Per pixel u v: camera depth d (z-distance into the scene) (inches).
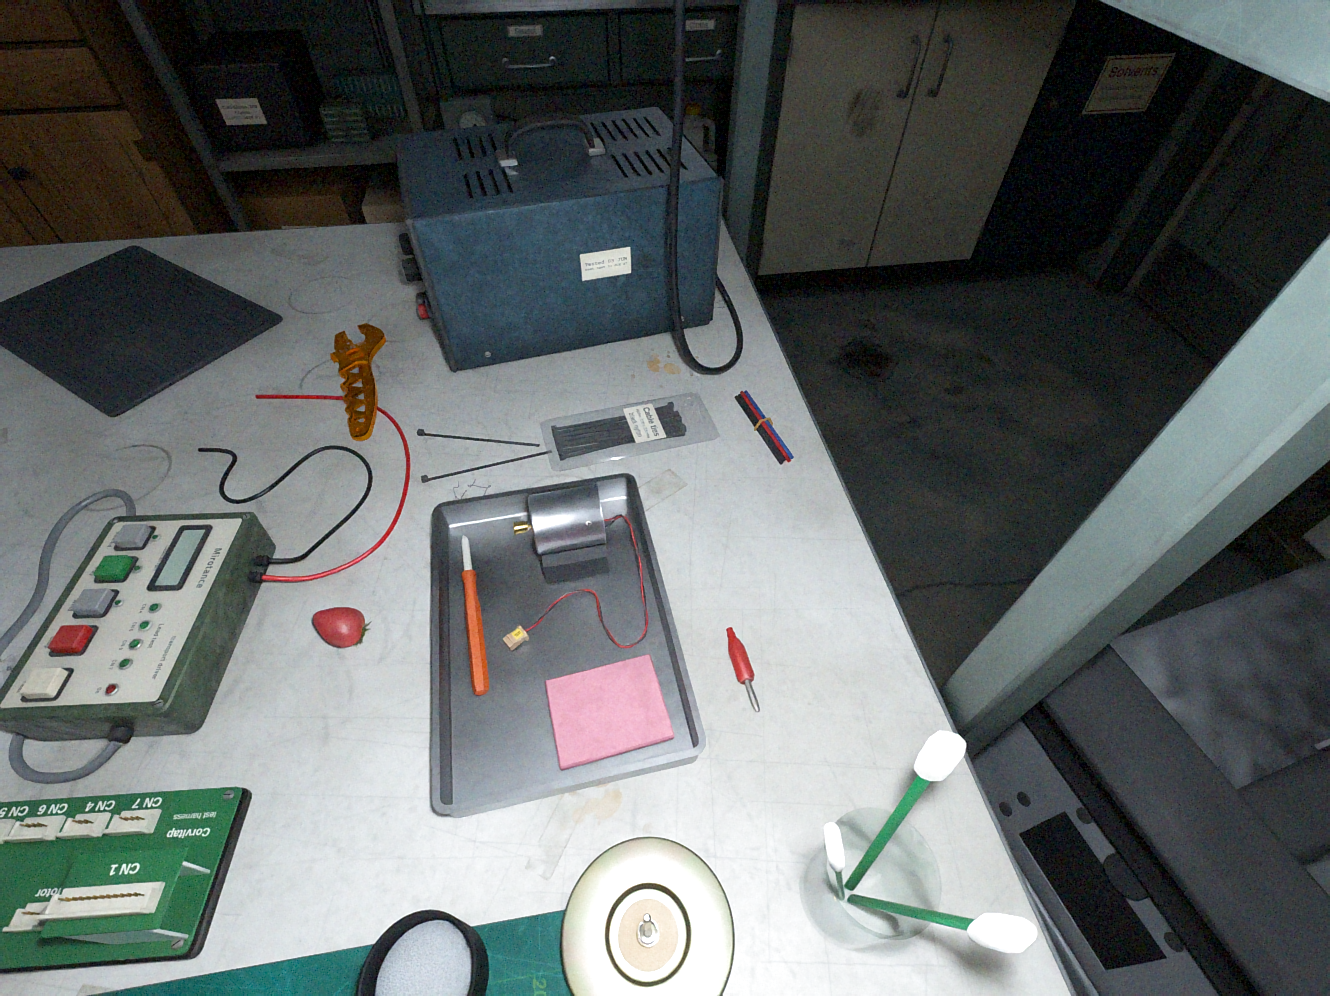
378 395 20.38
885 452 65.69
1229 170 71.07
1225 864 11.50
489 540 16.70
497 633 14.96
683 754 12.41
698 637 14.99
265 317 22.67
